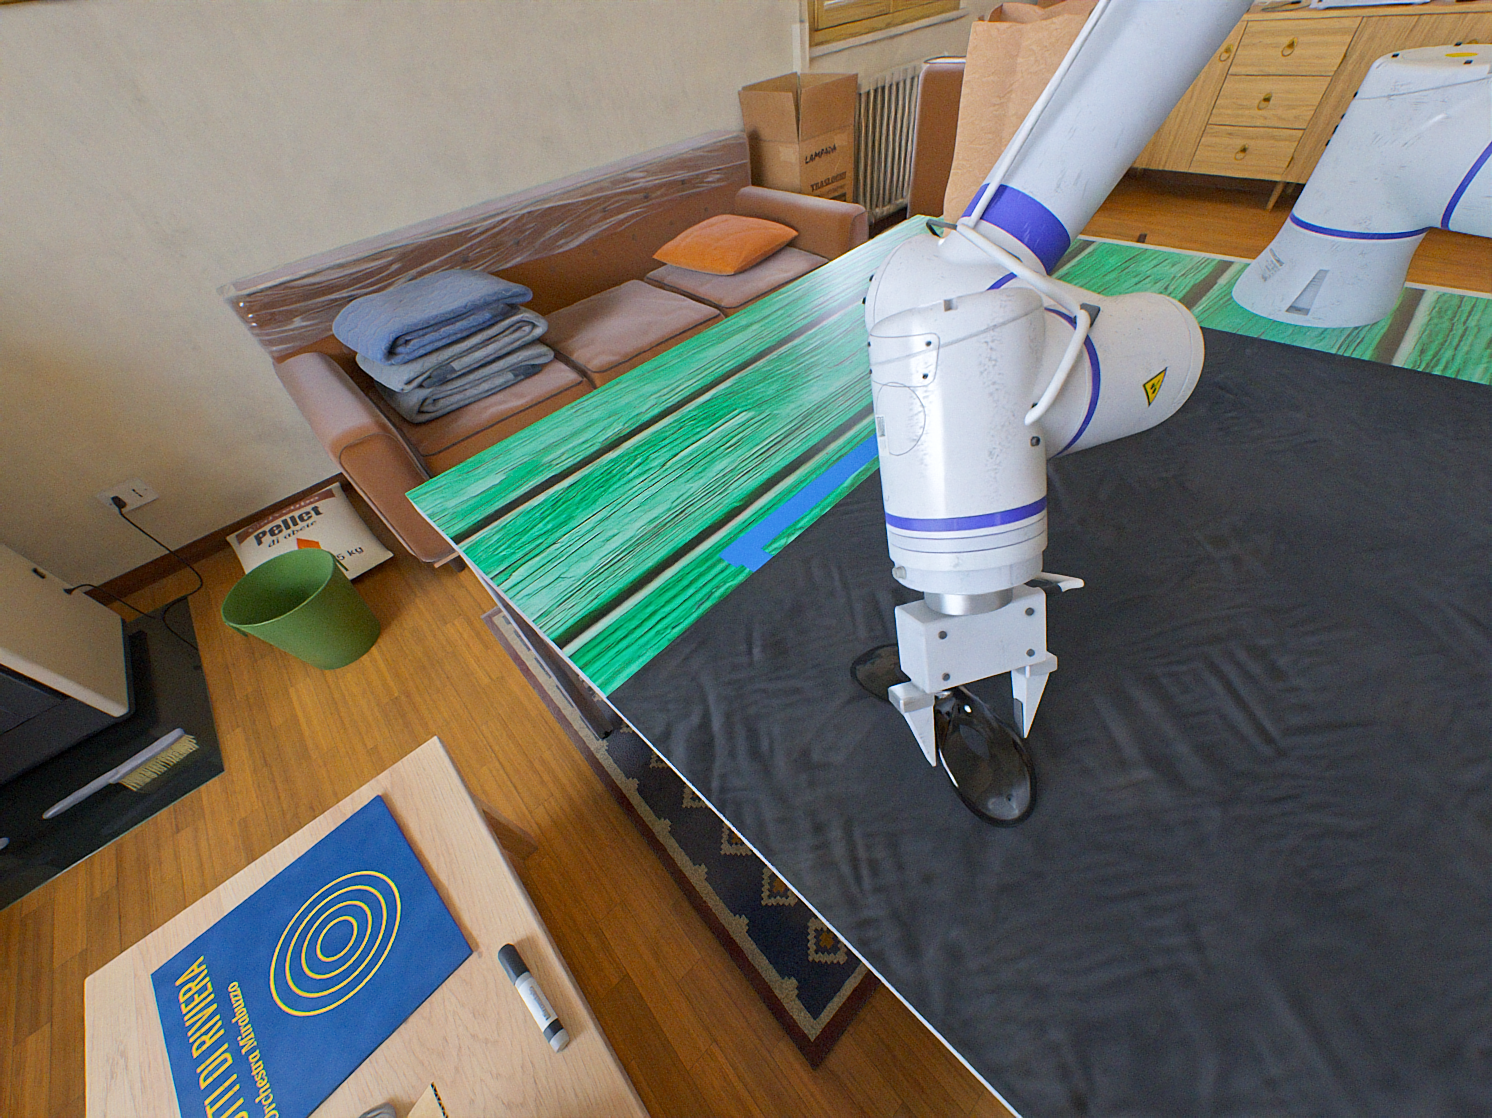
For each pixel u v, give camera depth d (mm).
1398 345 764
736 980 1006
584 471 768
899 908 383
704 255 2059
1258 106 2813
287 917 756
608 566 639
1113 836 399
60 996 1104
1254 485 615
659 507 700
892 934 374
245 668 1628
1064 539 591
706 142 2237
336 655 1546
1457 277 2378
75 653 1464
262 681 1588
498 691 1480
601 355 1806
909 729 469
